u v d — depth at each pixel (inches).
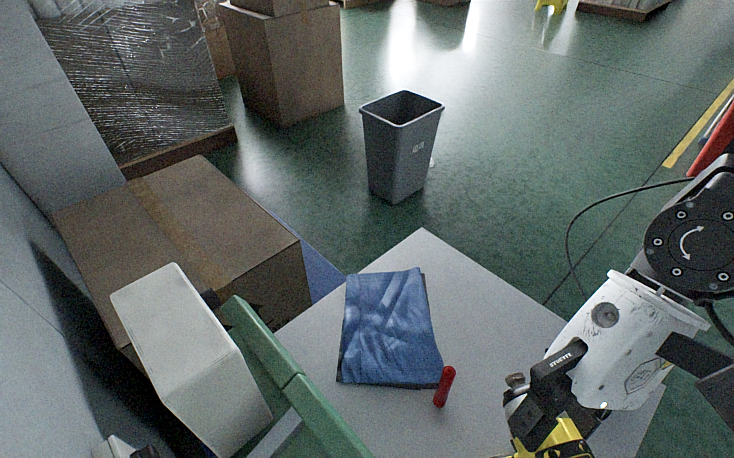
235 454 16.63
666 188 82.59
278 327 42.28
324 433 14.29
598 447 18.67
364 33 173.06
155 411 43.77
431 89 124.08
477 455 18.42
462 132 101.97
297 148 95.87
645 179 85.18
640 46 157.55
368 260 66.75
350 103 116.08
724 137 76.95
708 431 45.52
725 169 8.96
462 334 23.45
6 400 17.15
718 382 9.03
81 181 54.62
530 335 23.38
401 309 24.46
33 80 45.33
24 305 26.17
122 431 29.28
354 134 101.30
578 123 105.71
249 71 101.47
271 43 88.14
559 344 12.00
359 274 26.86
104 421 26.99
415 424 19.50
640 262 11.51
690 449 44.07
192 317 13.69
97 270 34.02
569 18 192.26
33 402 19.29
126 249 35.98
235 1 92.26
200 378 12.11
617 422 19.55
